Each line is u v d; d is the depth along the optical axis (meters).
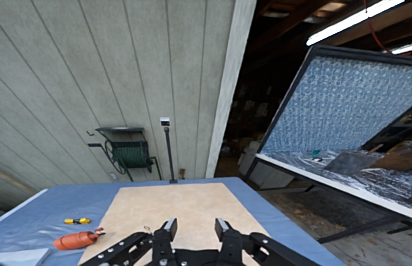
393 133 1.935
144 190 0.681
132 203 0.580
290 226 0.472
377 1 1.166
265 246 0.074
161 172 1.281
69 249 0.351
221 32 0.604
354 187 0.628
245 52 2.203
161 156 1.126
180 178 1.393
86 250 0.378
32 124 0.798
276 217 0.513
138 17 0.540
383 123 1.157
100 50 0.597
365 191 0.595
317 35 1.631
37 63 0.603
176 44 0.615
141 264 0.345
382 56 0.729
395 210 0.517
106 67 0.644
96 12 0.517
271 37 1.712
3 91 0.663
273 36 1.684
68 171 1.119
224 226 0.106
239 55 0.666
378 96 0.938
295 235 0.436
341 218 1.487
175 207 0.559
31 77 0.636
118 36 0.572
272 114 4.355
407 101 1.013
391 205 0.524
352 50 0.681
